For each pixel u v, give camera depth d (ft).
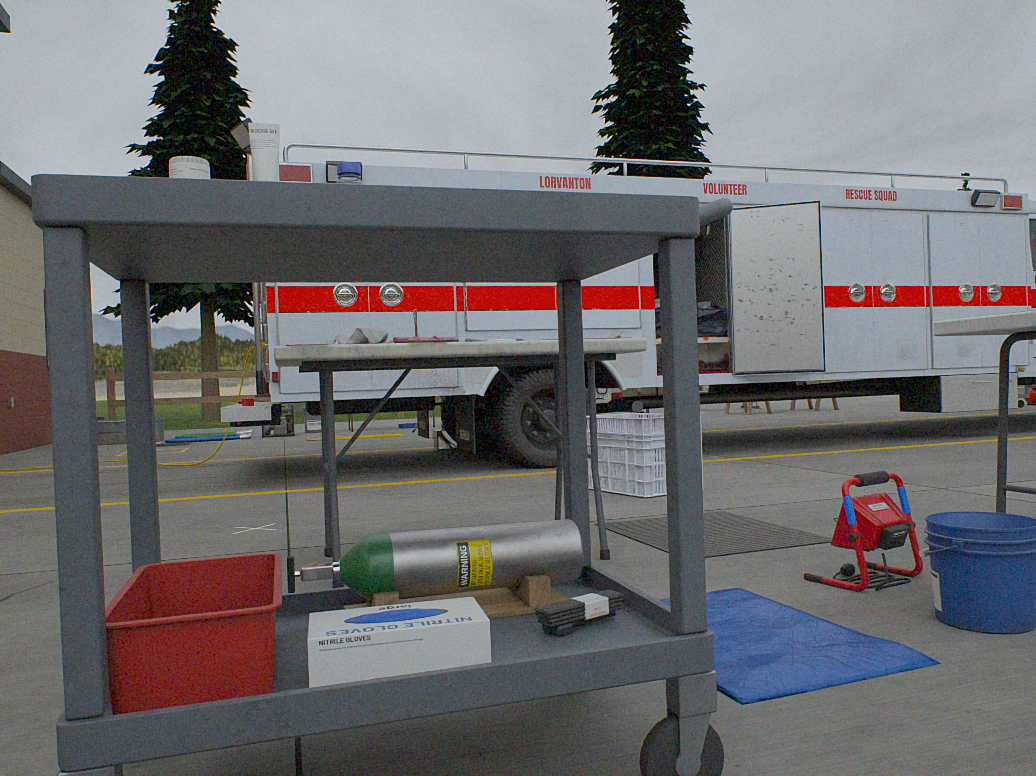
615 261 4.314
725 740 4.324
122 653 3.094
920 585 7.259
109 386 46.319
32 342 34.289
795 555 8.644
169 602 4.145
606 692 5.052
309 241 3.405
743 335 19.080
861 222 20.323
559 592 4.905
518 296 17.695
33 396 34.122
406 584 4.340
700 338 19.161
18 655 6.210
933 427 26.353
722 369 19.696
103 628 3.012
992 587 5.839
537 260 4.176
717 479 15.221
